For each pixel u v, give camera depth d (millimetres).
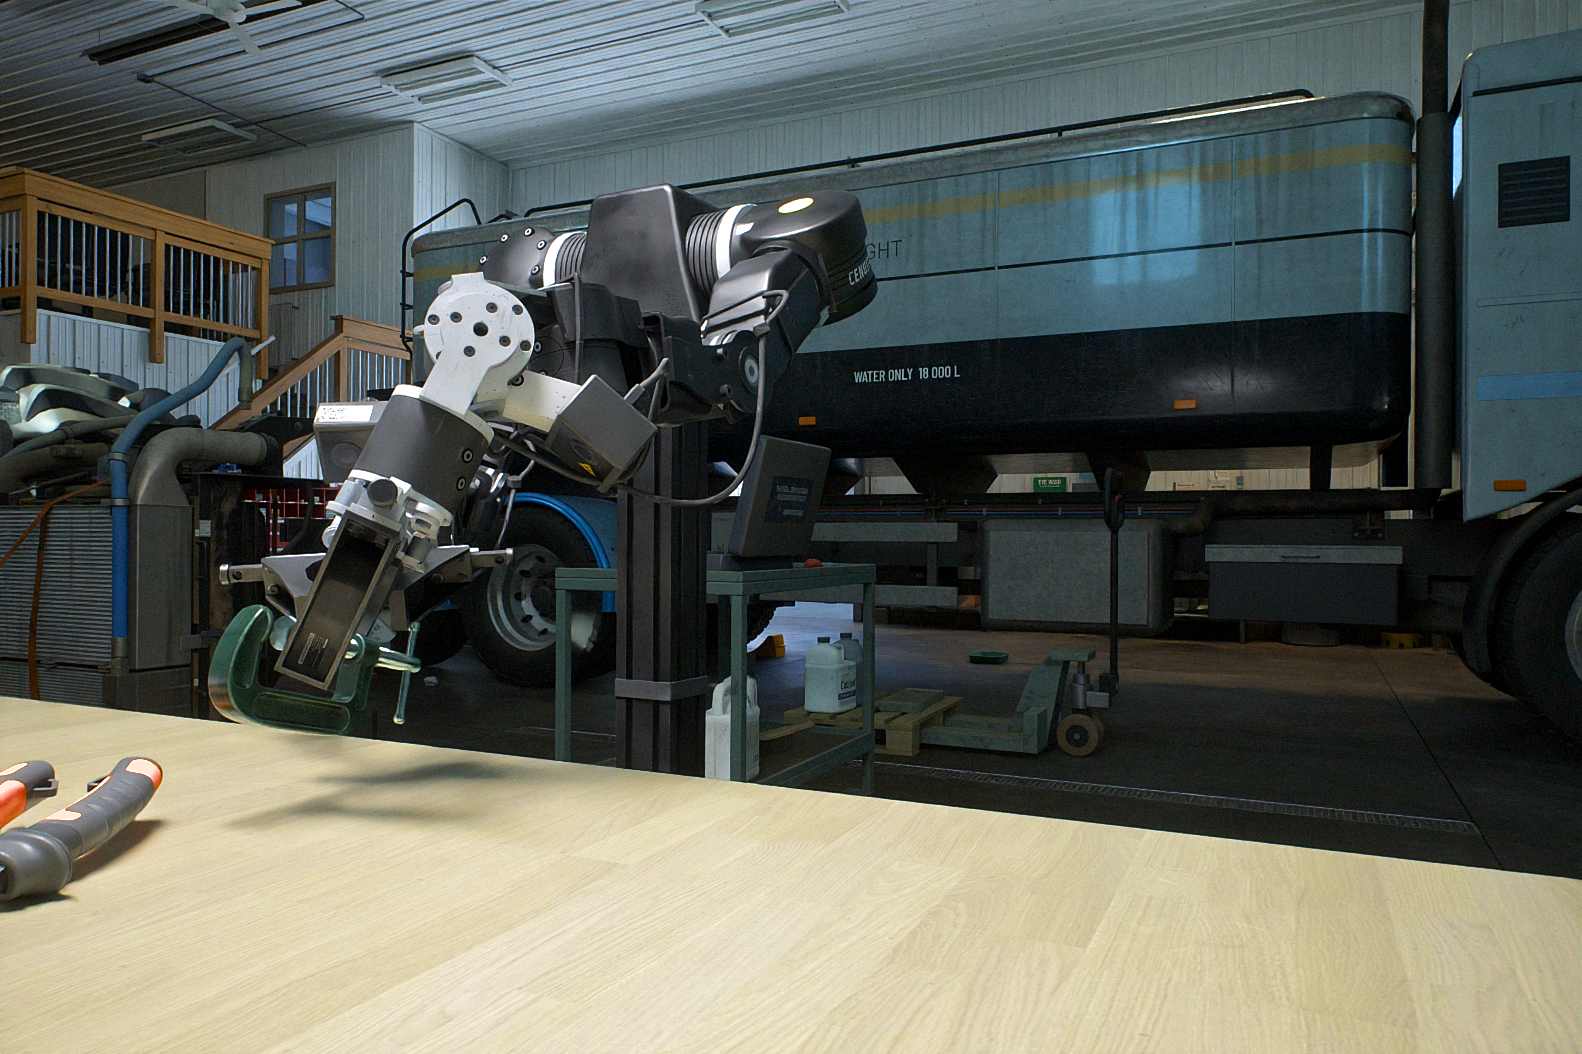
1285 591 4781
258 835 473
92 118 12365
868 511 6387
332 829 484
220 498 3448
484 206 13460
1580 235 4268
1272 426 4809
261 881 411
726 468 6924
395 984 318
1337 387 4678
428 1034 286
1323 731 5210
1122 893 403
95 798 438
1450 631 5300
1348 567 4675
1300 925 371
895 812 520
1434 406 4592
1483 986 321
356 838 470
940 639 9773
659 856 446
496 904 387
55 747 663
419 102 11572
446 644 7263
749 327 814
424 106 11950
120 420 3975
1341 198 4675
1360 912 384
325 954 340
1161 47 10403
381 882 411
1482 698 6333
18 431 4777
